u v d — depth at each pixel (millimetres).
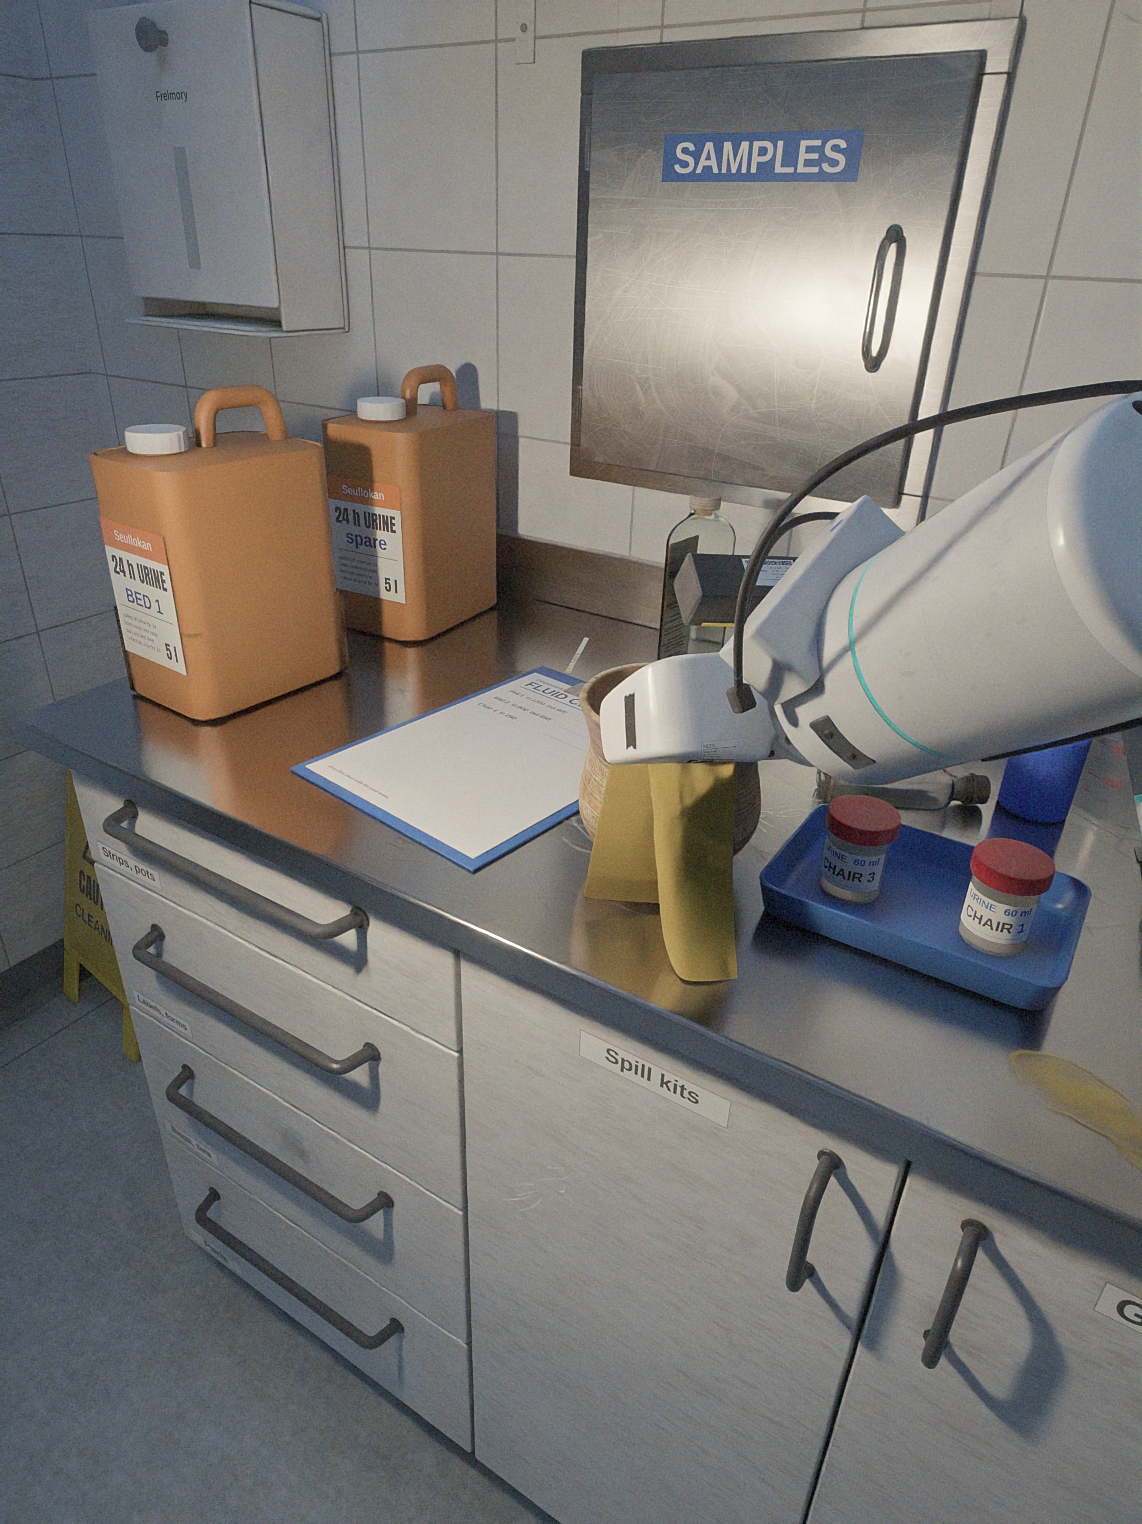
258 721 928
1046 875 614
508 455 1224
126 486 839
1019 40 795
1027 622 302
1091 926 683
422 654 1091
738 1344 747
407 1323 1051
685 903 611
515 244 1107
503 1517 1131
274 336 1182
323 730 915
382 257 1211
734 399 1012
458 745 888
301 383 1365
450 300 1182
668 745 475
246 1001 964
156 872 960
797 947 652
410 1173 920
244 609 907
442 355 1219
